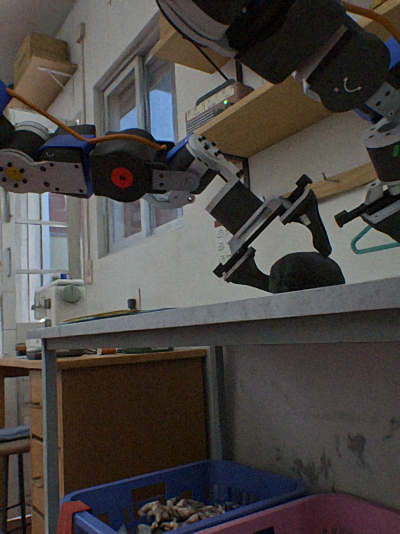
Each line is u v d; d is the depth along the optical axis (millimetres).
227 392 1535
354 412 1136
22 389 2360
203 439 1585
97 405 1401
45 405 1204
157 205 620
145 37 2122
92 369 1407
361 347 1124
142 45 2149
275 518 1000
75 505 1097
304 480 1261
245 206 591
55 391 1220
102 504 1226
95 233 2454
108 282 2310
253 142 1351
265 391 1390
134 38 2137
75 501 1126
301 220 585
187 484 1372
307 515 1045
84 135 590
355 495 1130
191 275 1719
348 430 1149
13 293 2382
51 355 1226
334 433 1183
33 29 2977
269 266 1386
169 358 1540
